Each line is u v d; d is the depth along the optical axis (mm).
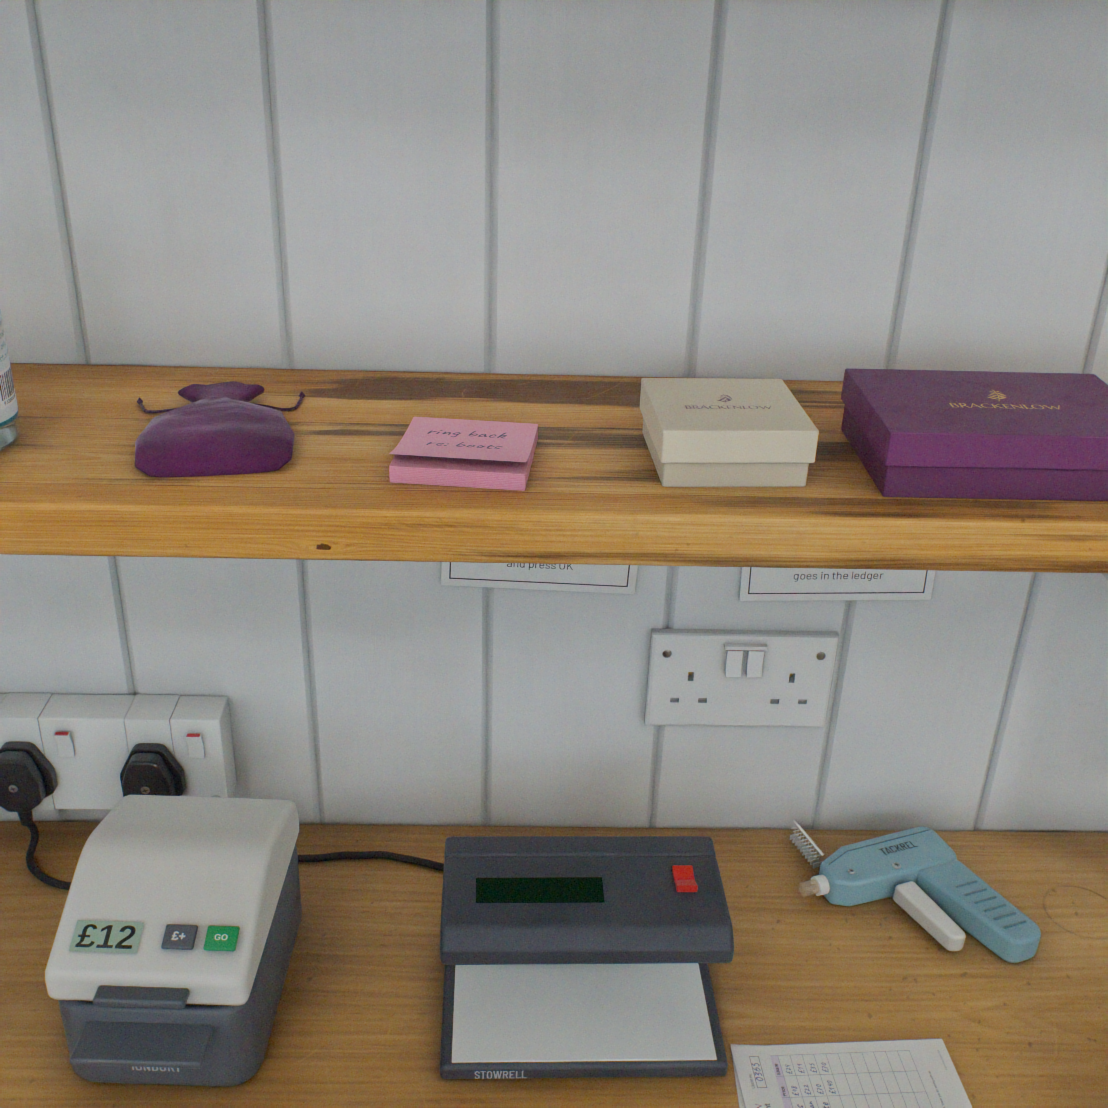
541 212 813
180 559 925
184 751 960
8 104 776
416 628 956
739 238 824
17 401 782
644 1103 800
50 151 791
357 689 980
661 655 960
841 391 845
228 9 754
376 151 794
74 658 962
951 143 798
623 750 1012
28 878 967
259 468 692
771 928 943
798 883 988
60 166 797
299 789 1024
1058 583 949
